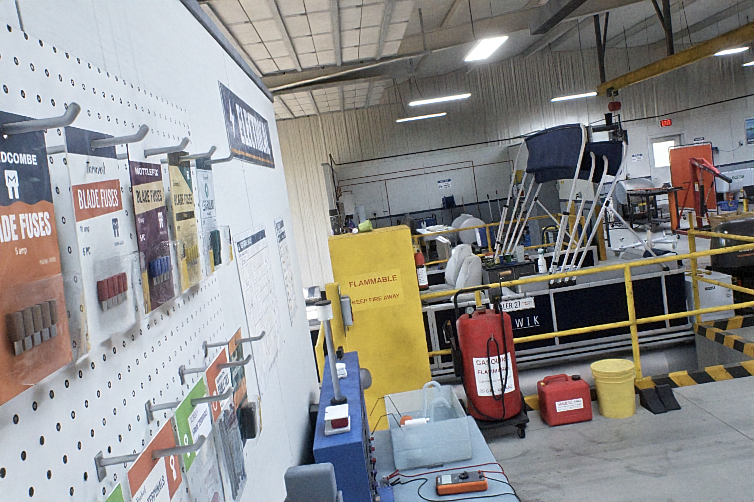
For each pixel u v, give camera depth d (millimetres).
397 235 4474
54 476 460
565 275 5052
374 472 1940
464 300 6837
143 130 505
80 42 702
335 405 1952
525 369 6704
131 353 640
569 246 6470
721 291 6615
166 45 1075
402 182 16753
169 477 564
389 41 8308
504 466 4258
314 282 16927
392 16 7076
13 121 388
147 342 690
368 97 13027
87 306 473
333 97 12595
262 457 1349
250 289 1492
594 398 5142
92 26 746
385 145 16651
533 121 16751
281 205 2464
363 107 14836
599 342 6579
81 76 622
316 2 6128
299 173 16630
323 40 7711
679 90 16831
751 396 4785
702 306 6623
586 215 11903
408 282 4510
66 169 557
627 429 4537
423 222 14858
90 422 529
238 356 934
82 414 517
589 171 6730
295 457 1820
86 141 494
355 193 16730
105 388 567
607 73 16684
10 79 485
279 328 1871
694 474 3807
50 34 629
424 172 16764
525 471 4147
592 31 14513
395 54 9171
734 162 17070
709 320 6657
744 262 7600
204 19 1414
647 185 16353
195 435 659
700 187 12157
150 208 639
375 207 16788
